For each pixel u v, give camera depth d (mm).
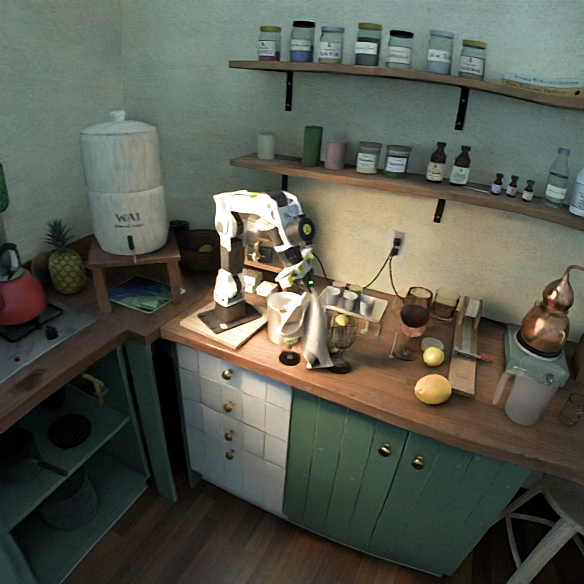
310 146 1224
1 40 1114
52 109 1323
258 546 1450
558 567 1385
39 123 1291
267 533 1503
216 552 1411
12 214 1303
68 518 1247
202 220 1728
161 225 1223
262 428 1252
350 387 1002
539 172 1083
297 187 1454
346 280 1535
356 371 1060
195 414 1390
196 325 1185
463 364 1091
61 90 1328
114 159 1044
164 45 1432
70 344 1092
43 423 1297
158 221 1205
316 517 1345
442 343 1160
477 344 1206
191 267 1533
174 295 1295
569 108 885
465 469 966
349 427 1075
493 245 1240
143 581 1258
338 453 1142
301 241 871
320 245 1517
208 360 1223
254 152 1470
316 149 1231
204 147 1558
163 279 1473
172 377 2276
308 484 1280
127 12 1426
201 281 1476
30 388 919
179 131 1577
